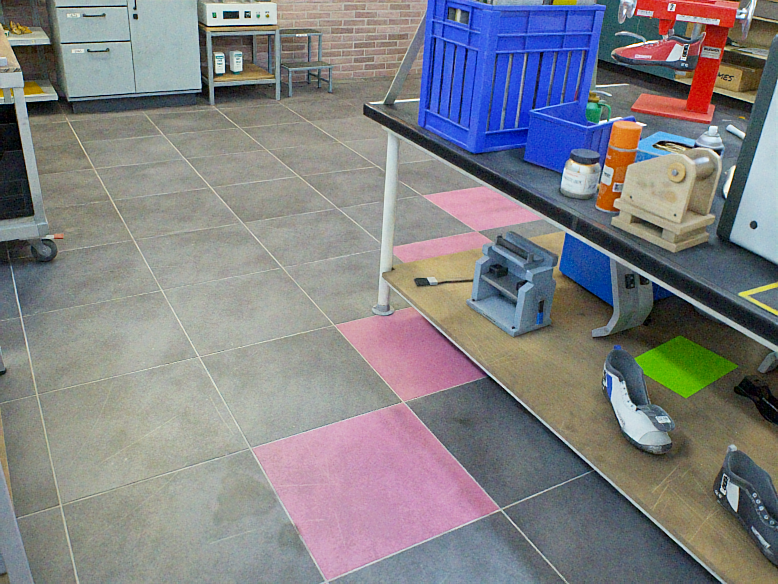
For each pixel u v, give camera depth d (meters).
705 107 2.478
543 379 2.061
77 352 2.343
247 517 1.768
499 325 2.298
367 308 2.717
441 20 1.953
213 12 4.894
